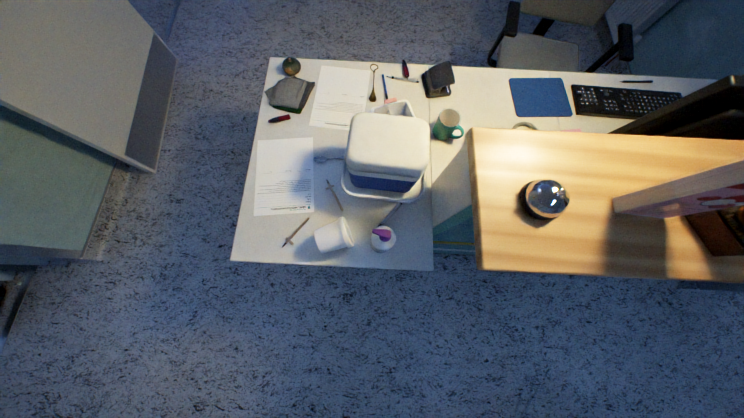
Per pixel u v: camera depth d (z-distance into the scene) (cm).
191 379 134.2
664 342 143.1
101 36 134.2
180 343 139.0
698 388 136.9
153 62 168.5
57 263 150.0
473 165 52.8
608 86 103.1
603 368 138.9
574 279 152.3
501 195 50.6
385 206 86.8
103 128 132.8
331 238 74.6
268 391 133.2
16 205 114.3
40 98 106.7
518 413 132.2
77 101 120.9
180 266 150.7
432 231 84.8
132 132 149.8
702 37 146.3
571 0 128.7
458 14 213.2
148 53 164.8
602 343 142.4
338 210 86.1
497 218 49.2
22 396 130.8
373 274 151.2
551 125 97.3
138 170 167.9
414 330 142.8
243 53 197.5
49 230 126.7
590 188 51.3
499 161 52.8
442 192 76.1
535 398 134.3
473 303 147.4
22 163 115.6
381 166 68.2
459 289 149.5
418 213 86.3
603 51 204.1
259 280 149.1
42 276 147.8
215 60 195.1
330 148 92.9
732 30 134.2
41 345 137.6
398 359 138.5
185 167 169.0
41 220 123.4
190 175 167.5
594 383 136.7
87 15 127.6
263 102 98.1
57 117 112.4
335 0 215.5
